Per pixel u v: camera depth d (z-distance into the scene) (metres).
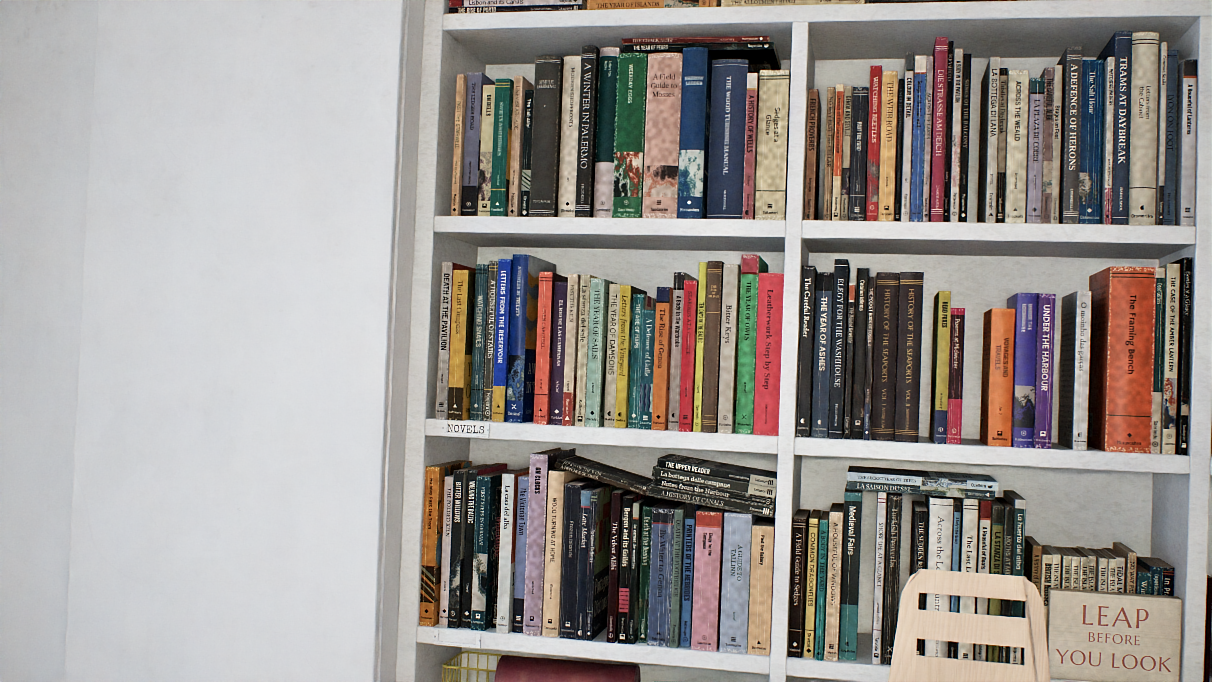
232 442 1.816
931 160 1.746
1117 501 1.849
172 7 1.854
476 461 2.065
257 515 1.806
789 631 1.740
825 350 1.753
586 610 1.799
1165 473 1.760
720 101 1.807
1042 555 1.701
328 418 1.795
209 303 1.829
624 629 1.784
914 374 1.711
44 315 1.908
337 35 1.812
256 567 1.804
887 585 1.715
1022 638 1.506
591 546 1.798
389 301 1.790
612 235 1.819
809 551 1.745
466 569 1.850
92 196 1.863
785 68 1.978
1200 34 1.641
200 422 1.825
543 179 1.842
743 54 1.822
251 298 1.819
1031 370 1.677
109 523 1.841
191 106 1.843
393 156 1.793
